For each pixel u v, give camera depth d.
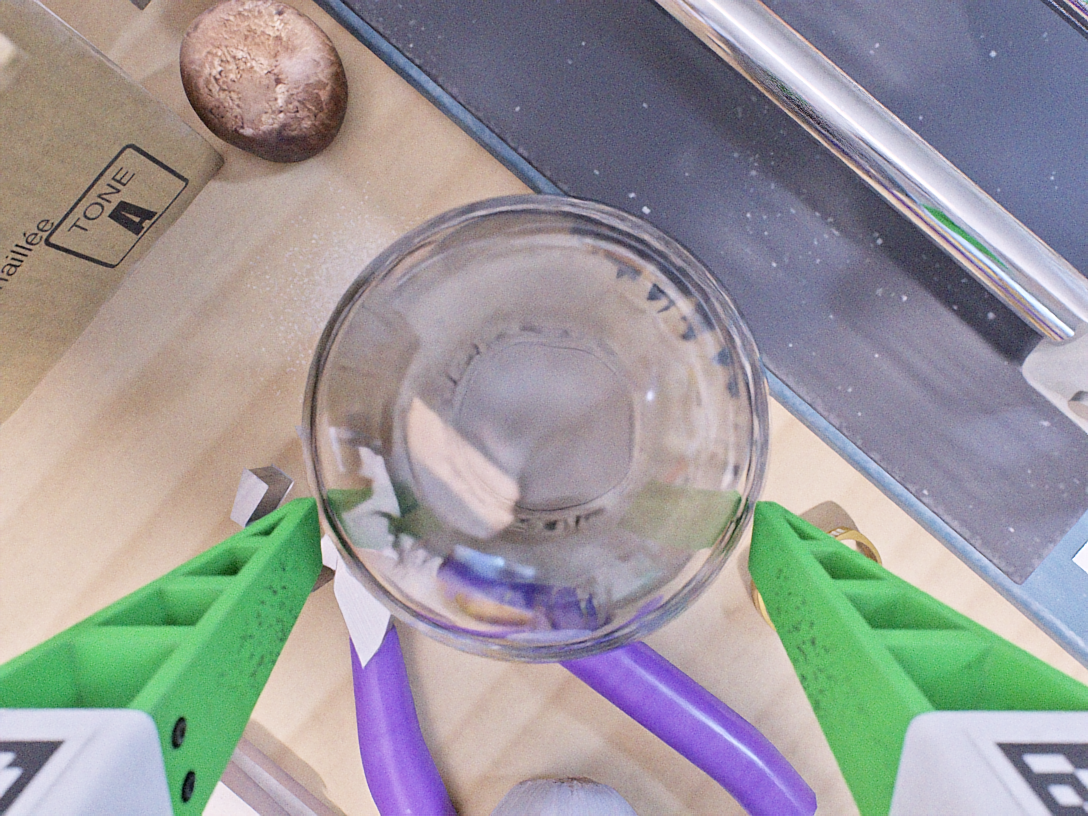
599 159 0.226
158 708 0.085
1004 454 0.223
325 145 0.242
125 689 0.099
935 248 0.224
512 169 0.236
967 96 0.224
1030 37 0.224
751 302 0.224
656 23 0.226
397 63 0.232
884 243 0.224
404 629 0.249
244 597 0.110
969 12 0.224
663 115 0.226
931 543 0.246
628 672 0.226
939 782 0.079
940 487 0.223
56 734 0.079
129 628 0.100
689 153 0.225
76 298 0.233
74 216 0.209
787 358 0.224
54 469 0.252
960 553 0.229
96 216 0.216
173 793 0.088
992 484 0.222
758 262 0.225
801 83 0.164
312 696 0.249
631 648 0.230
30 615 0.251
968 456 0.223
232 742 0.106
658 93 0.226
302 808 0.241
